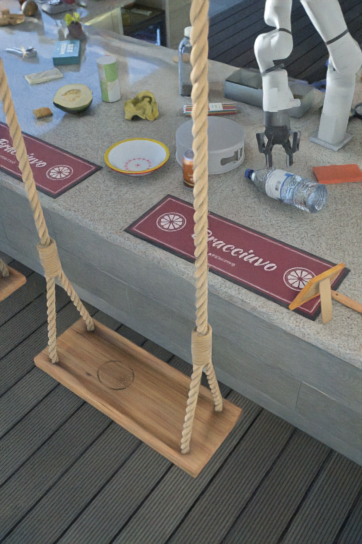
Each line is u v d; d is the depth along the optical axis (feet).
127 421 4.825
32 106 7.025
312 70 14.861
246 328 6.408
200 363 3.985
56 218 7.675
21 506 6.324
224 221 5.218
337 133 6.090
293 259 4.813
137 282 7.334
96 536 6.069
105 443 6.890
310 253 4.872
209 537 6.045
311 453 6.750
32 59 8.118
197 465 4.517
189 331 7.245
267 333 6.213
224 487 6.457
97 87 7.400
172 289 6.900
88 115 6.827
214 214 5.305
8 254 9.487
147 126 6.603
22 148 3.878
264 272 4.698
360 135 6.375
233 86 6.935
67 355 5.367
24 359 7.870
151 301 7.397
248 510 6.259
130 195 5.573
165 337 7.750
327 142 6.175
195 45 2.405
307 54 15.652
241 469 6.614
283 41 4.734
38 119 6.771
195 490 6.437
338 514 6.205
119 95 7.099
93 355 5.362
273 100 4.945
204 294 3.535
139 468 6.642
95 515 6.237
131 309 7.885
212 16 18.029
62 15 9.480
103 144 6.312
